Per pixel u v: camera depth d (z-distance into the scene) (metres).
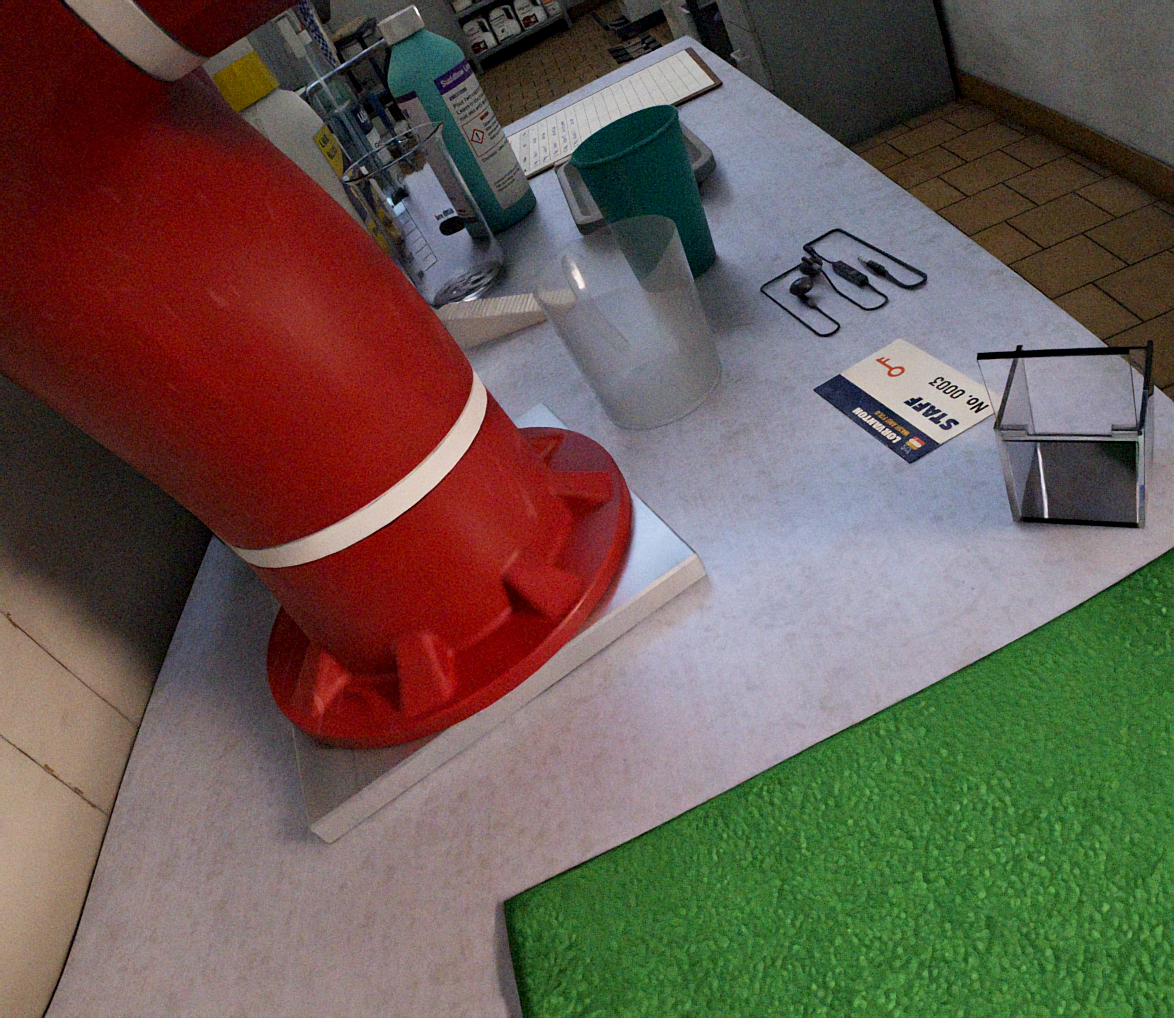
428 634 0.363
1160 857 0.217
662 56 1.114
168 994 0.329
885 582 0.332
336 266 0.307
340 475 0.318
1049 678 0.272
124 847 0.410
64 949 0.374
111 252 0.243
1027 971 0.213
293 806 0.382
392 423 0.323
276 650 0.433
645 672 0.350
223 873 0.369
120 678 0.491
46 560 0.470
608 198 0.555
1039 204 2.123
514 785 0.337
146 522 0.570
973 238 2.136
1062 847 0.232
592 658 0.369
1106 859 0.224
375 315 0.318
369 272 0.321
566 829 0.312
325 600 0.353
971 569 0.319
